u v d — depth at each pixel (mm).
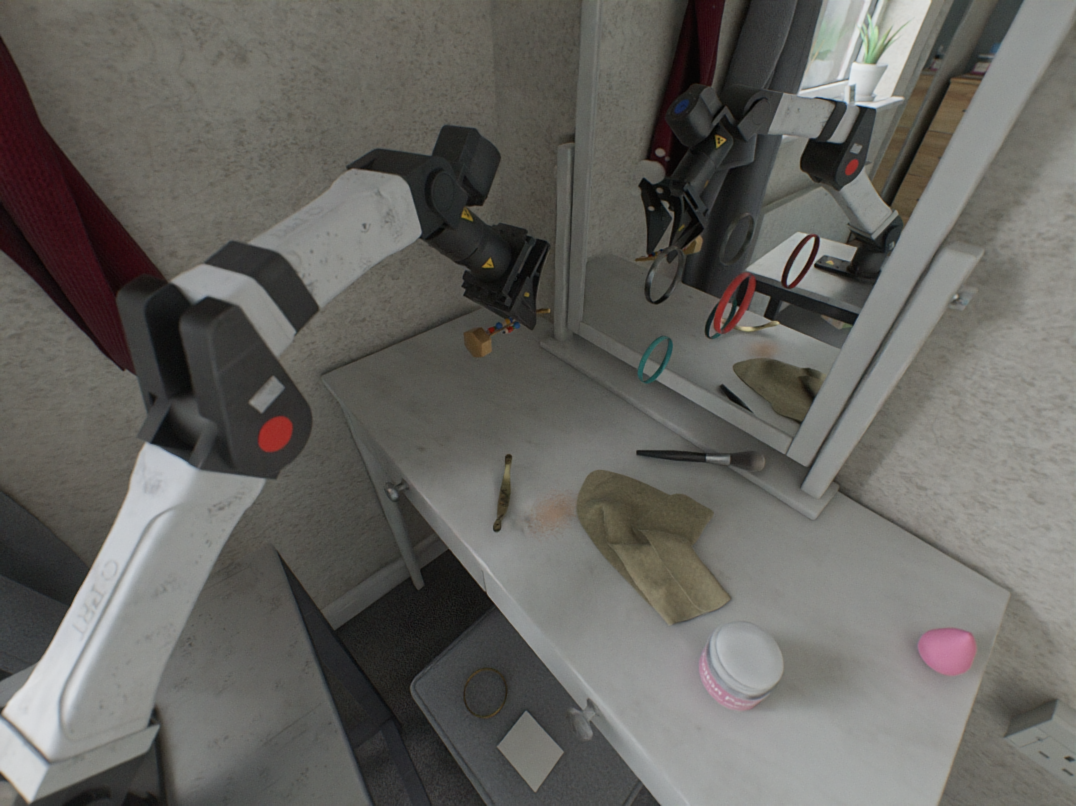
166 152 551
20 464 605
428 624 1222
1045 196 377
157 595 301
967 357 464
